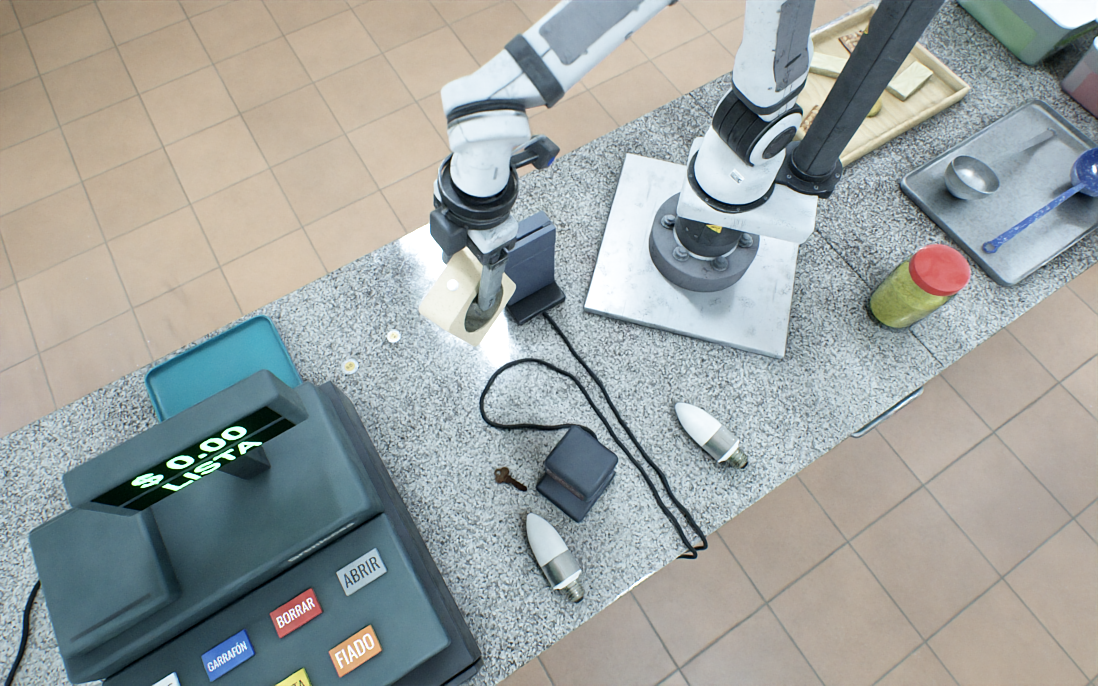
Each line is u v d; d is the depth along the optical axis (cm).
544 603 79.1
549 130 226.3
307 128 226.0
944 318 95.4
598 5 41.0
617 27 41.6
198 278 201.1
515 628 77.9
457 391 90.3
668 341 93.6
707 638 160.1
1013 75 115.5
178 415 53.8
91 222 209.4
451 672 67.5
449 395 90.0
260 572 64.9
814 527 171.3
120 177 216.8
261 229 208.7
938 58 117.1
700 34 246.1
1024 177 105.8
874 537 170.3
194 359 91.6
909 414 184.3
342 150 222.1
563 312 95.5
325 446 69.8
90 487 51.3
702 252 90.9
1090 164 104.4
